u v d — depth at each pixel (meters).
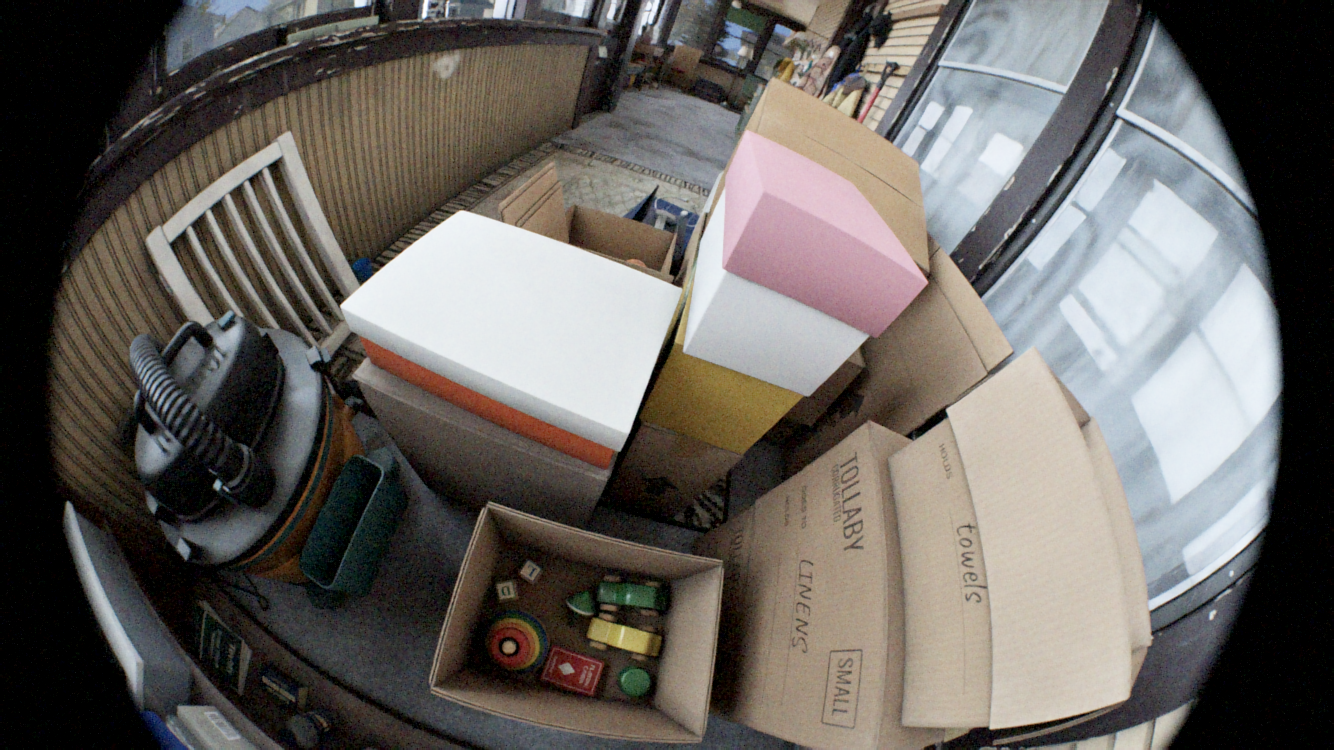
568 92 2.131
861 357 0.880
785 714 0.317
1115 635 0.067
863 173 0.681
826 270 0.322
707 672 0.359
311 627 0.454
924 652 0.230
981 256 0.610
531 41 1.311
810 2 3.219
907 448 0.371
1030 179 0.448
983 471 0.246
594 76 2.620
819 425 1.047
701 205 2.189
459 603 0.335
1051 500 0.170
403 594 0.606
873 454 0.400
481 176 1.678
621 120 3.134
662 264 1.056
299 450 0.359
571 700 0.394
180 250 0.276
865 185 0.673
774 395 0.497
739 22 5.051
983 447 0.254
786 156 0.427
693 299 0.503
